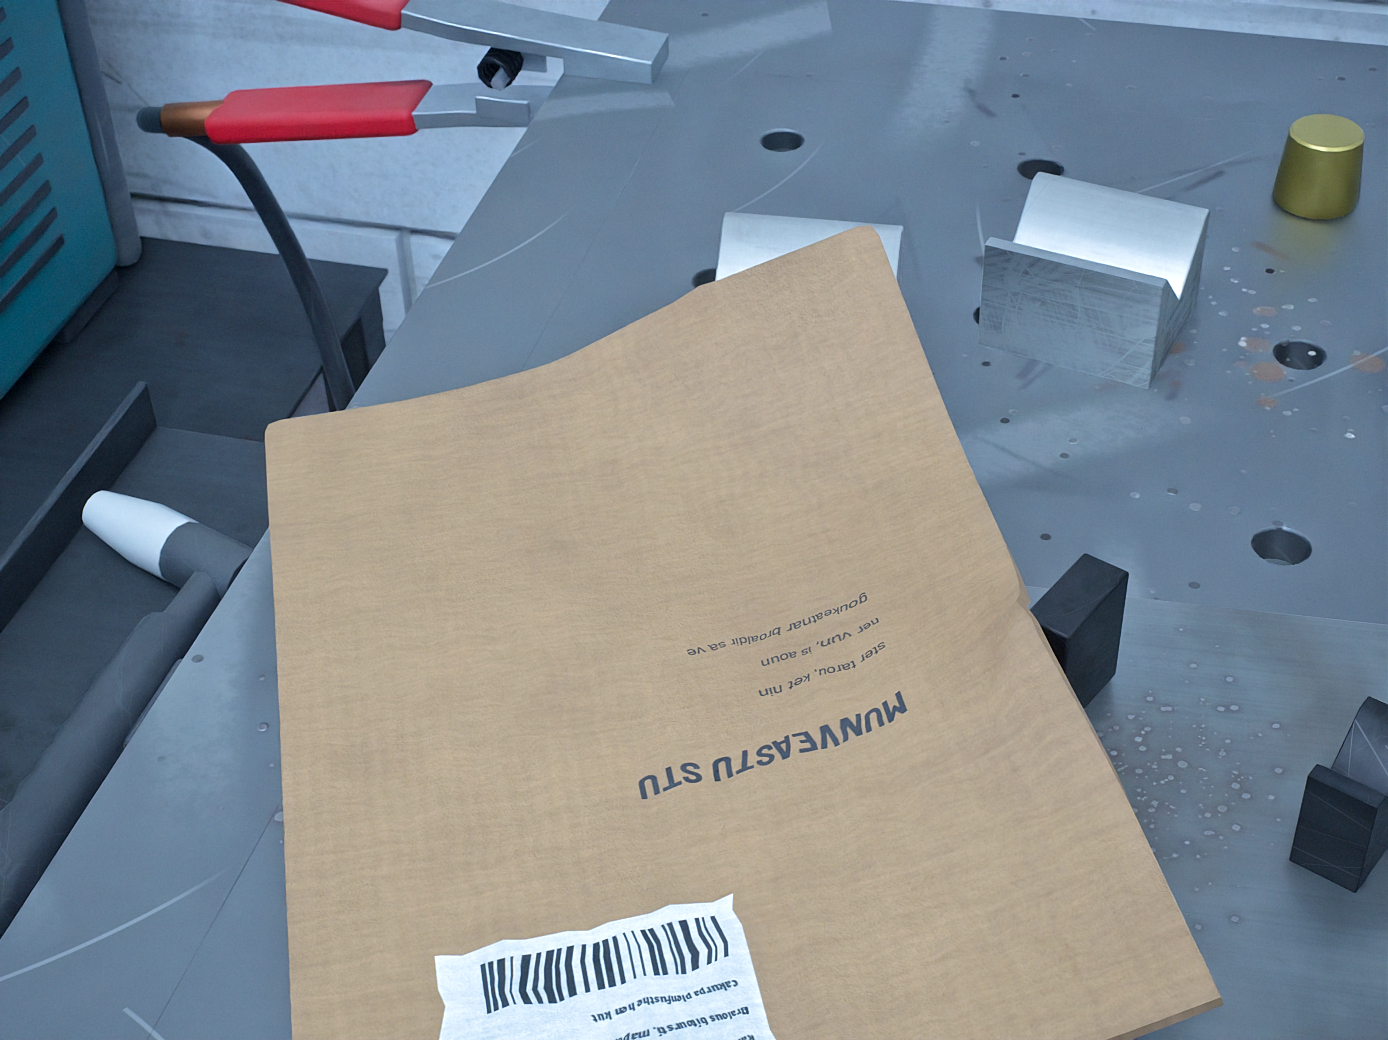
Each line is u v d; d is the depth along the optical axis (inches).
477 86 36.05
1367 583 24.60
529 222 31.08
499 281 29.92
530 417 26.96
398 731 23.00
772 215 31.03
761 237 27.94
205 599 28.09
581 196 31.59
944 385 27.75
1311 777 20.39
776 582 24.43
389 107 35.80
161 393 44.13
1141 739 22.47
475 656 23.86
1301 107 32.94
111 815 22.42
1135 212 28.06
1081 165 31.84
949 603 22.90
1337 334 28.36
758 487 25.63
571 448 26.51
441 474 26.39
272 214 41.90
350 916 21.07
